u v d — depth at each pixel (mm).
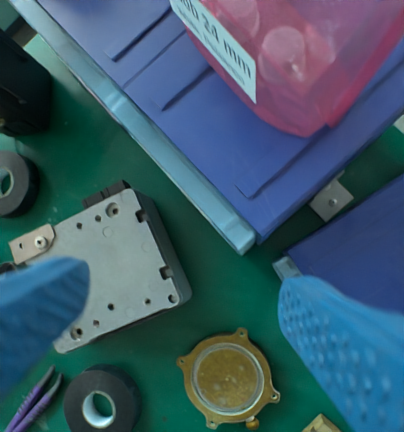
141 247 275
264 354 295
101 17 186
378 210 245
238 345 286
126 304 272
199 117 169
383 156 297
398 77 153
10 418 334
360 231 246
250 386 280
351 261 245
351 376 52
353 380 51
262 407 292
